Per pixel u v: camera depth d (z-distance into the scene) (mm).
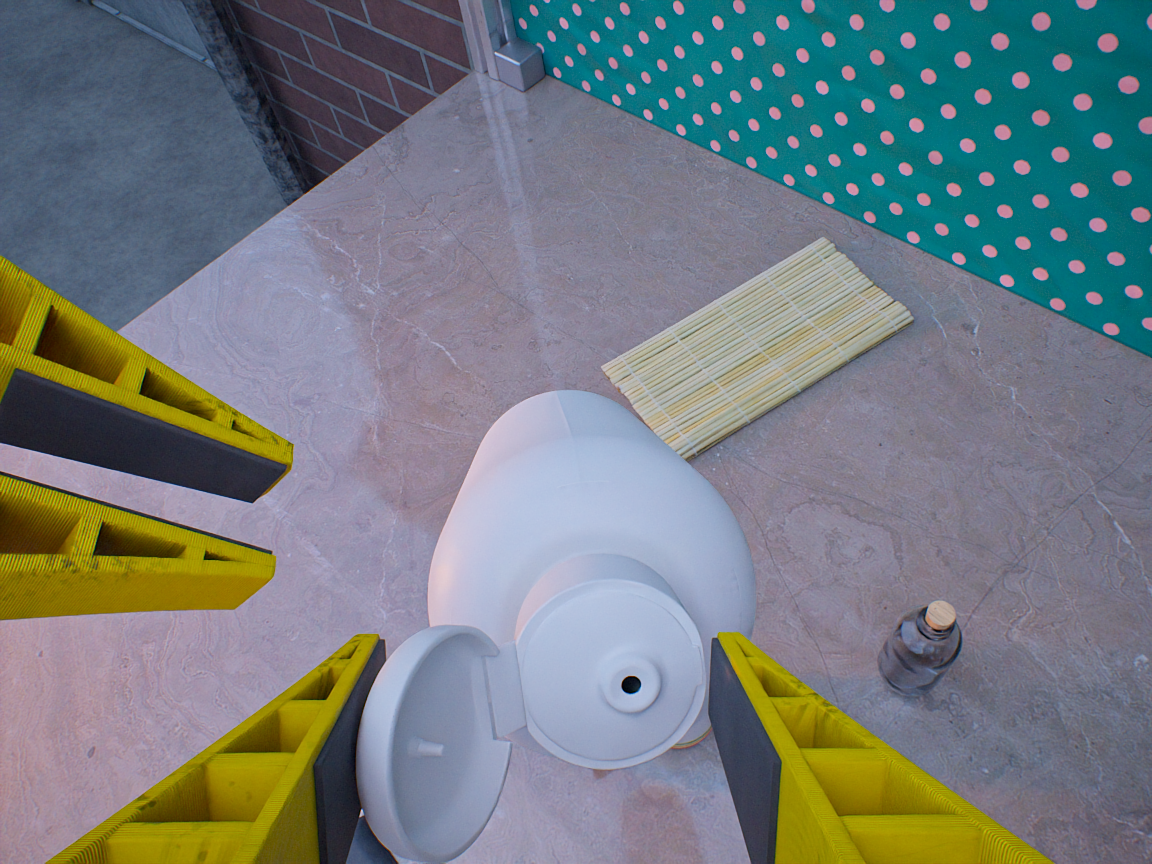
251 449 142
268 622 660
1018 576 609
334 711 117
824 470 673
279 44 1599
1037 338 715
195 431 137
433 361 780
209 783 104
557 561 170
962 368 708
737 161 868
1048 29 576
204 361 813
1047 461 654
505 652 149
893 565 625
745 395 707
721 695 139
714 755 569
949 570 618
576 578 151
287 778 100
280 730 119
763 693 123
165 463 143
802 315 748
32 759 623
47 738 631
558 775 574
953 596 607
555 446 182
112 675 651
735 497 670
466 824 139
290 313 833
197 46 2444
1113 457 650
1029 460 657
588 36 895
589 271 816
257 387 788
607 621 146
